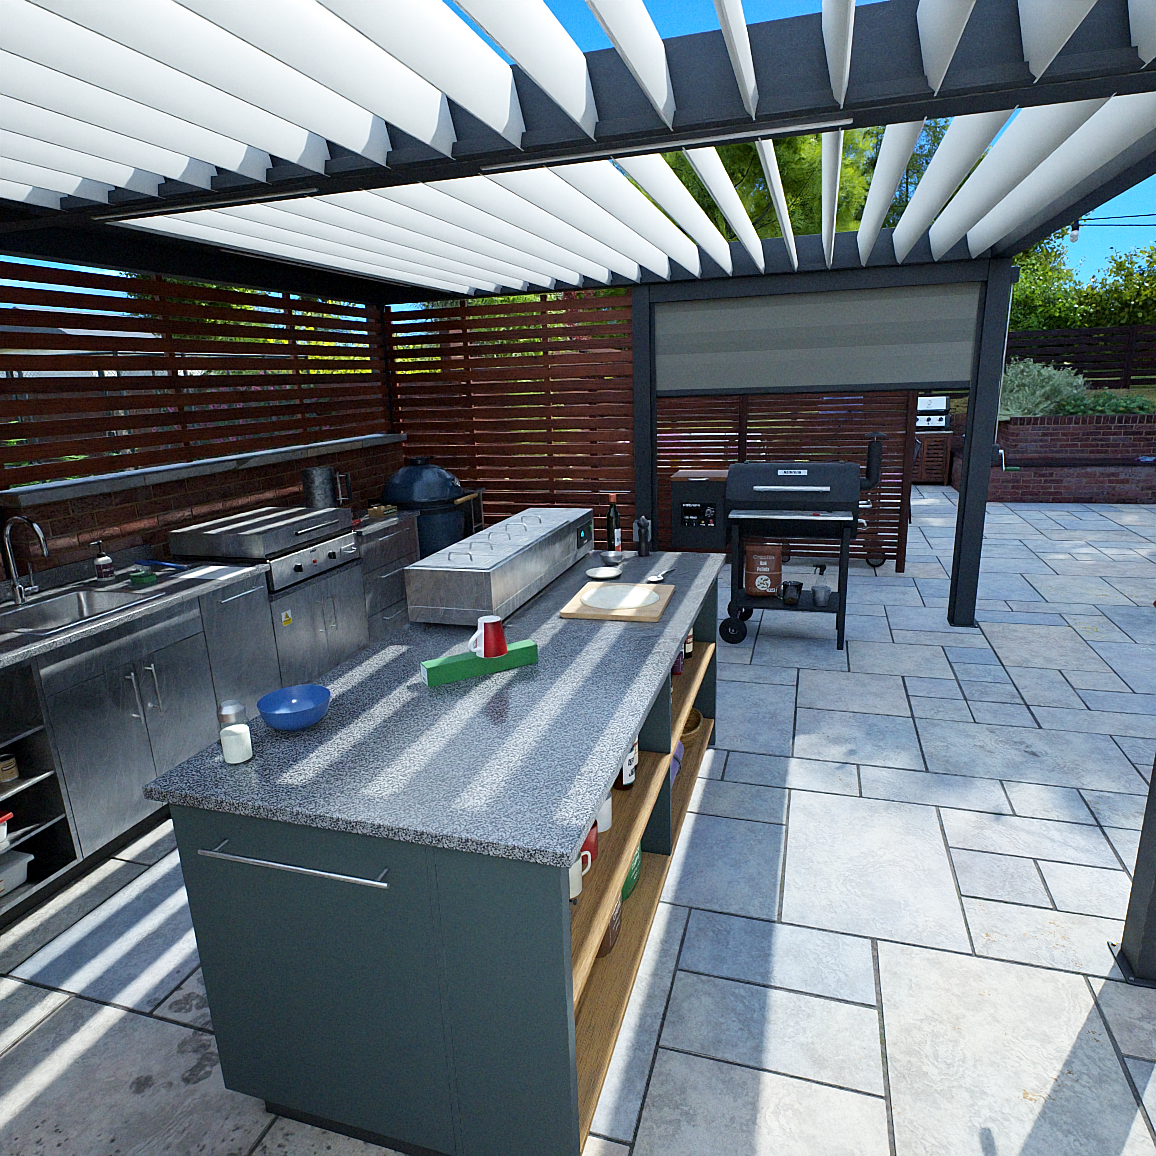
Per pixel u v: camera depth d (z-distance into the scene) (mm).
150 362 3830
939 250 4323
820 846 2822
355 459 5416
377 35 1370
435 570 2474
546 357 5544
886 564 6780
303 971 1631
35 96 1598
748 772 3362
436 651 2319
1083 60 1633
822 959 2284
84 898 2688
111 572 3363
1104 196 2896
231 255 4219
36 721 2586
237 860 1529
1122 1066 1908
